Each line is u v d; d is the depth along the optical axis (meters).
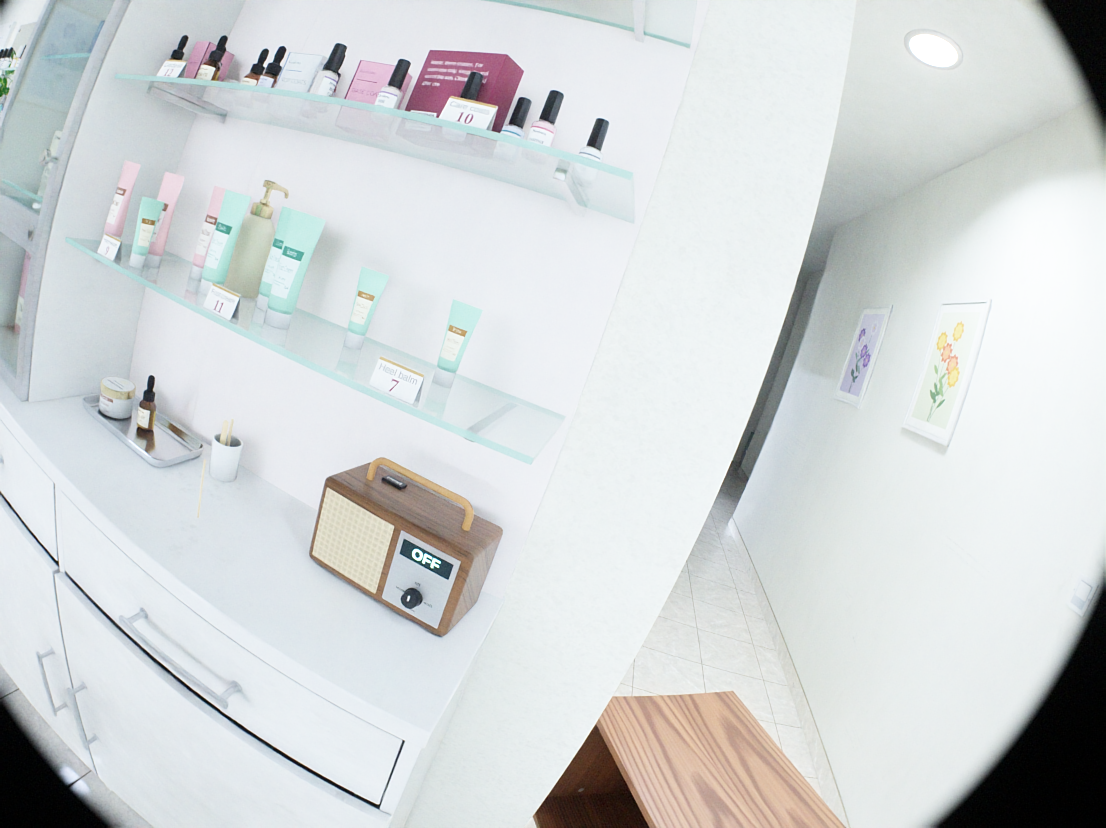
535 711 0.753
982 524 1.246
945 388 1.757
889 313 2.535
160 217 0.647
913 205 2.505
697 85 0.658
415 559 0.600
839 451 2.684
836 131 2.412
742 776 0.774
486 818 0.789
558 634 0.737
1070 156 1.073
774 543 3.113
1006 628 0.921
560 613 0.735
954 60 1.305
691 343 0.681
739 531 3.929
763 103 0.641
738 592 2.994
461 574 0.585
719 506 4.745
